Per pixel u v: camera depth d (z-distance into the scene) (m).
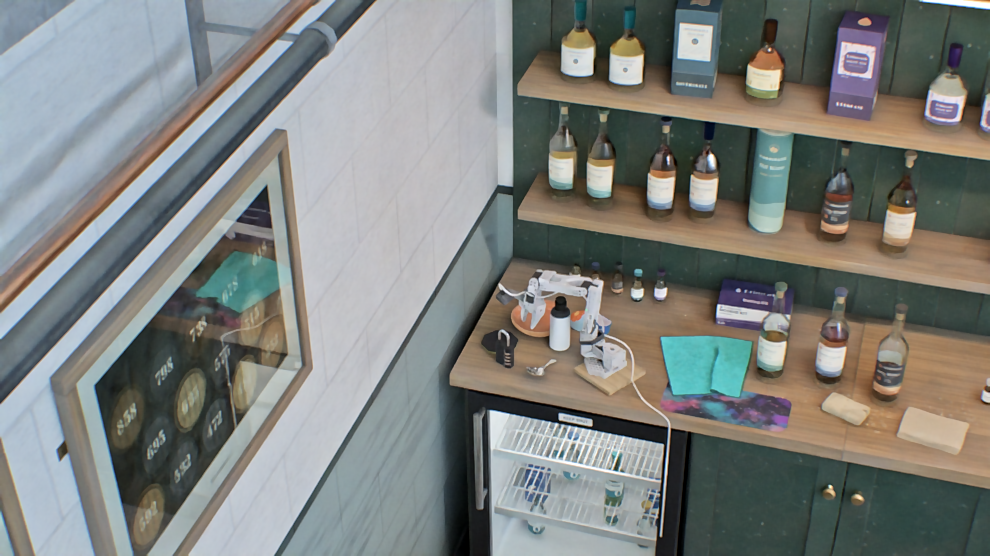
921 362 3.740
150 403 2.219
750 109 3.469
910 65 3.465
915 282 3.561
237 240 2.428
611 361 3.645
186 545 2.405
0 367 1.446
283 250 2.626
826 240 3.670
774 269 3.920
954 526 3.553
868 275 3.838
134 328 2.130
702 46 3.440
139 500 2.236
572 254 4.103
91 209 1.569
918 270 3.552
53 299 1.538
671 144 3.797
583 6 3.503
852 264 3.588
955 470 3.394
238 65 1.862
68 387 1.954
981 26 3.355
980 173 3.568
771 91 3.453
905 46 3.441
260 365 2.612
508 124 3.941
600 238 4.041
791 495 3.661
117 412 2.122
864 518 3.618
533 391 3.667
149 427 2.229
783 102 3.497
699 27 3.414
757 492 3.691
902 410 3.579
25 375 1.480
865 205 3.720
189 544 2.416
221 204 2.320
